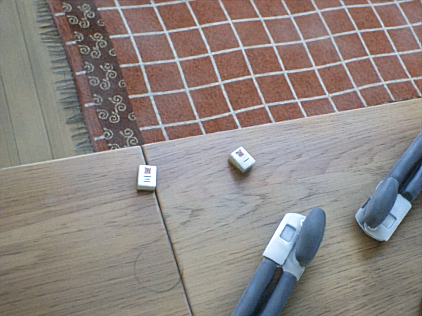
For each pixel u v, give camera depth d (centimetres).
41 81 165.3
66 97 164.7
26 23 172.7
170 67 177.9
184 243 73.4
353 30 204.6
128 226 72.5
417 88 199.9
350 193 83.0
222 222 76.0
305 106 184.3
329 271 76.7
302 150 84.2
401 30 210.7
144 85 172.7
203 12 191.0
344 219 80.8
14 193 70.8
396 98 195.5
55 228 70.1
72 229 70.6
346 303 75.3
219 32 188.9
